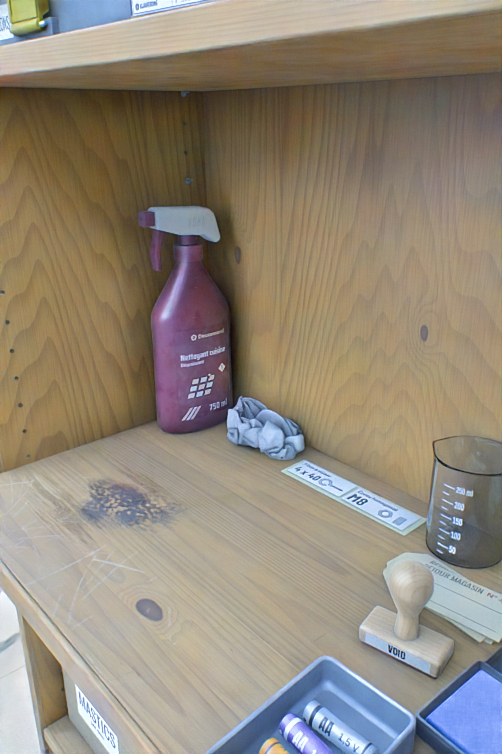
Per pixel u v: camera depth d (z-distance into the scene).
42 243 0.692
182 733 0.421
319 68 0.426
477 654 0.479
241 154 0.746
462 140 0.541
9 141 0.643
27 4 0.466
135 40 0.341
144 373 0.826
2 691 1.444
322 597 0.537
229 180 0.773
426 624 0.508
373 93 0.594
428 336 0.615
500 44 0.300
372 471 0.715
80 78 0.502
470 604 0.523
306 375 0.757
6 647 1.563
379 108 0.593
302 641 0.492
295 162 0.687
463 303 0.578
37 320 0.712
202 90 0.740
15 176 0.656
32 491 0.696
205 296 0.773
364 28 0.238
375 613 0.495
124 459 0.759
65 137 0.678
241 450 0.776
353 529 0.625
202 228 0.757
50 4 0.464
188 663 0.474
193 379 0.792
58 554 0.595
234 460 0.753
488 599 0.528
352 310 0.678
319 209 0.678
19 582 0.562
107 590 0.548
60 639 0.498
